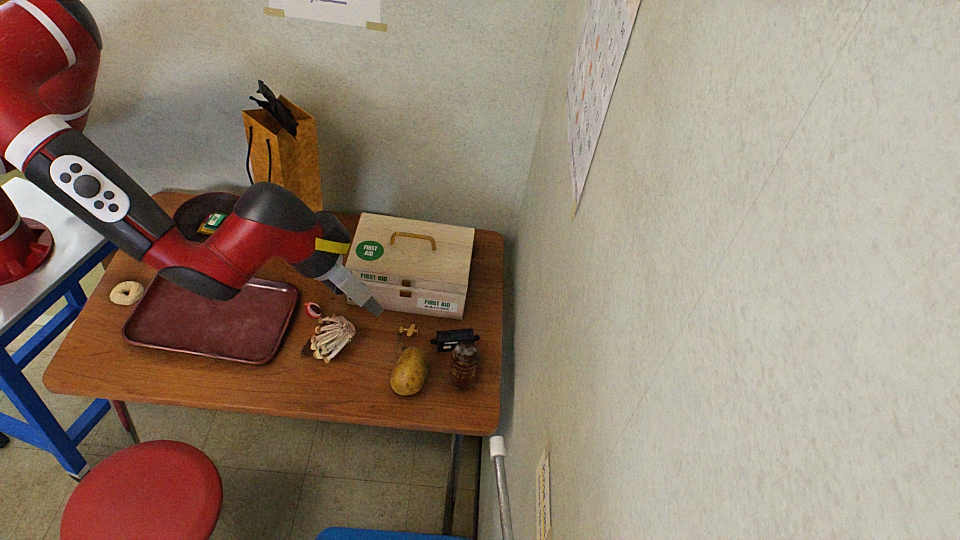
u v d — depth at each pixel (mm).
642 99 609
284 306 1341
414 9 1211
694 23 490
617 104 706
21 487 1708
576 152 905
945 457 208
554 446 834
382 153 1459
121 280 1341
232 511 1735
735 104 399
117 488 1303
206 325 1285
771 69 357
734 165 391
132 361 1217
